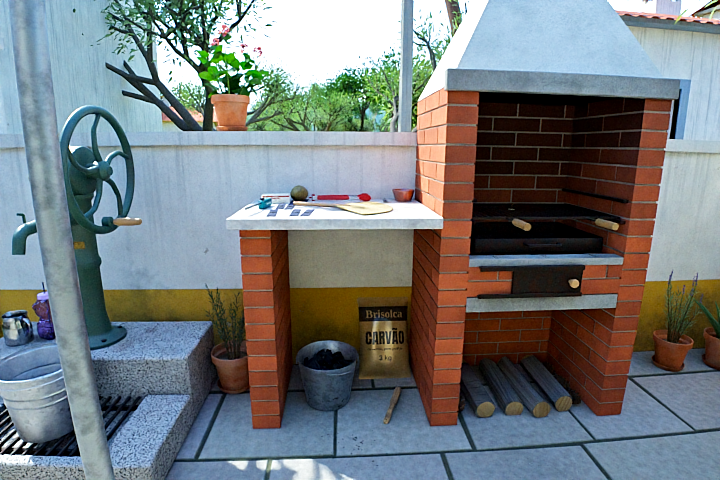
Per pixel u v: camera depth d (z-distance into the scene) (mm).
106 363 1544
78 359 671
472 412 1709
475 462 1425
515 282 1493
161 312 1992
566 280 1505
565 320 1922
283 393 1715
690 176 2017
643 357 2146
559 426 1610
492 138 1836
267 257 1445
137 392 1579
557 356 1991
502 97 1852
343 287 2026
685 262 2122
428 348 1657
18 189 1821
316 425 1624
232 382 1814
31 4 551
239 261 1964
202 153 1843
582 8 1431
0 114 1959
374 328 1954
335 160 1889
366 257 2000
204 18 6544
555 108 1823
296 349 2080
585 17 1423
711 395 1783
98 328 1643
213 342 1906
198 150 1839
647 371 2004
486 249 1549
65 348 658
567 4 1430
